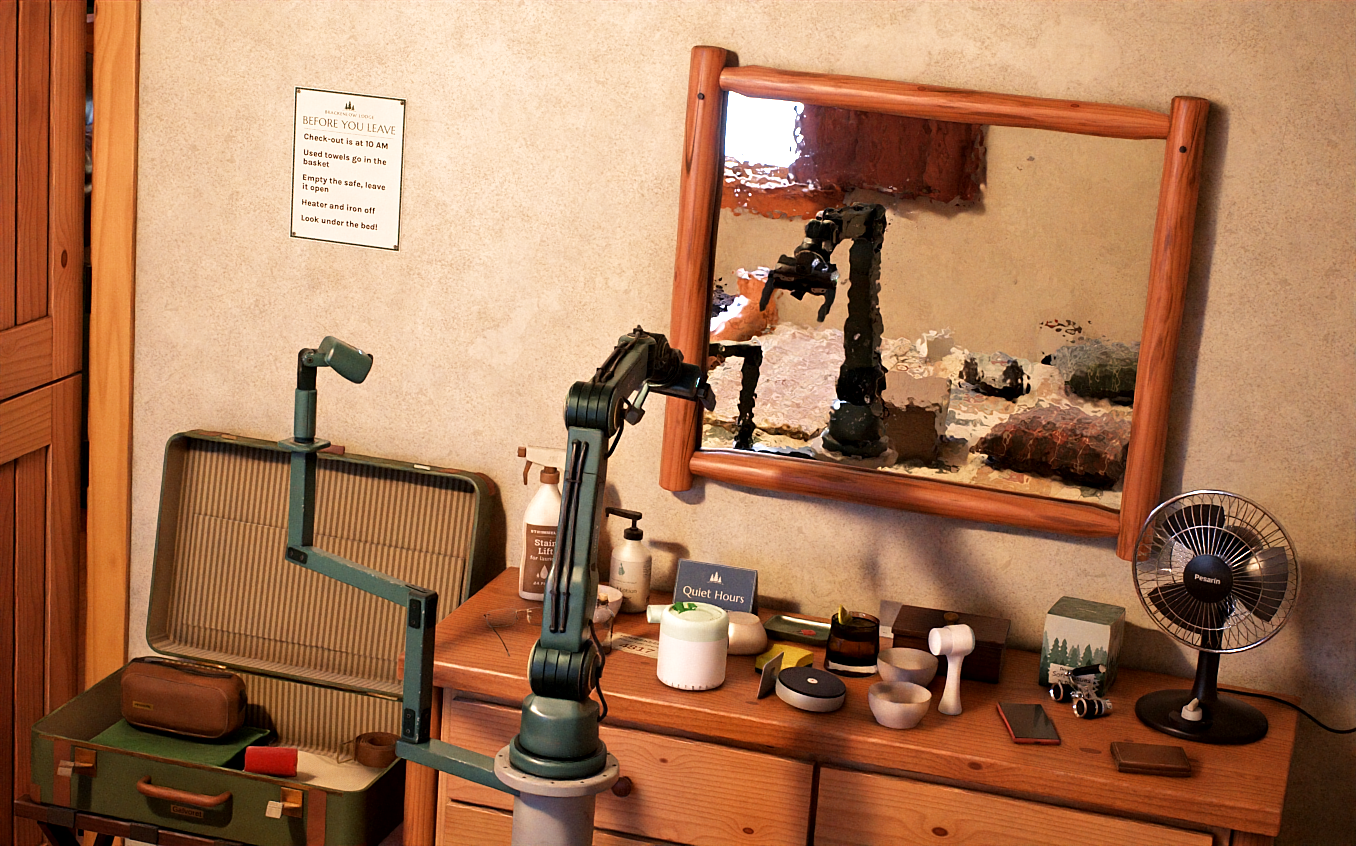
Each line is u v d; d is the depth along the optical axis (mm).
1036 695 4161
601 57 4366
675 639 4046
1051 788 3858
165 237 4691
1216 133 4095
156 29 4598
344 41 4497
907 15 4196
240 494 4729
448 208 4513
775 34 4268
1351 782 4276
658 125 4364
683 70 4329
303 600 4701
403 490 4640
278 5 4518
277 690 4644
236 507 4733
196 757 4461
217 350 4713
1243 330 4155
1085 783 3841
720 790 4038
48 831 4391
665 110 4355
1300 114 4050
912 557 4411
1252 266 4127
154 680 4499
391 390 4628
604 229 4437
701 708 4000
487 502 4563
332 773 4460
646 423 4498
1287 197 4085
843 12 4226
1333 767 4280
